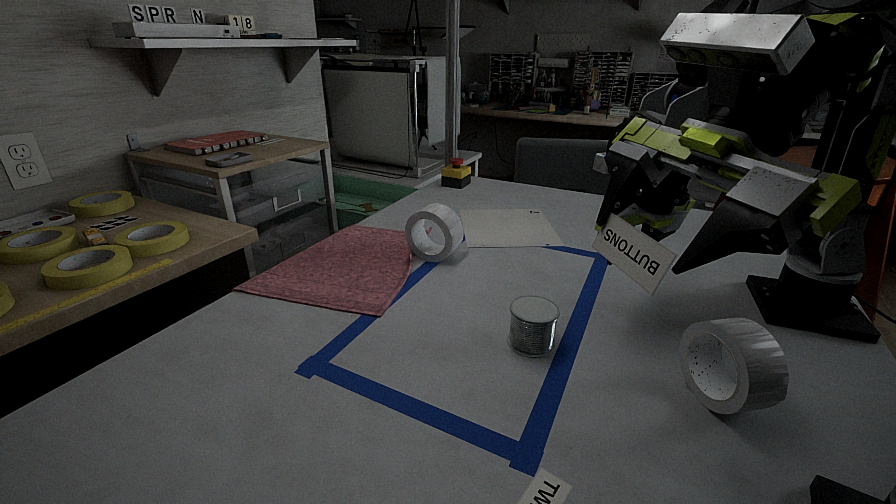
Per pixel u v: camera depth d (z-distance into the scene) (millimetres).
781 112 305
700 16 302
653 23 3299
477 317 692
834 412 519
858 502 402
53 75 953
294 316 692
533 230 1006
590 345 630
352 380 562
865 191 593
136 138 1122
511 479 437
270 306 717
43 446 469
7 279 715
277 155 1078
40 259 773
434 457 460
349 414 512
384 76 1667
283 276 799
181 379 563
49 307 641
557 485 431
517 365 591
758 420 507
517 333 604
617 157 389
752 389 462
